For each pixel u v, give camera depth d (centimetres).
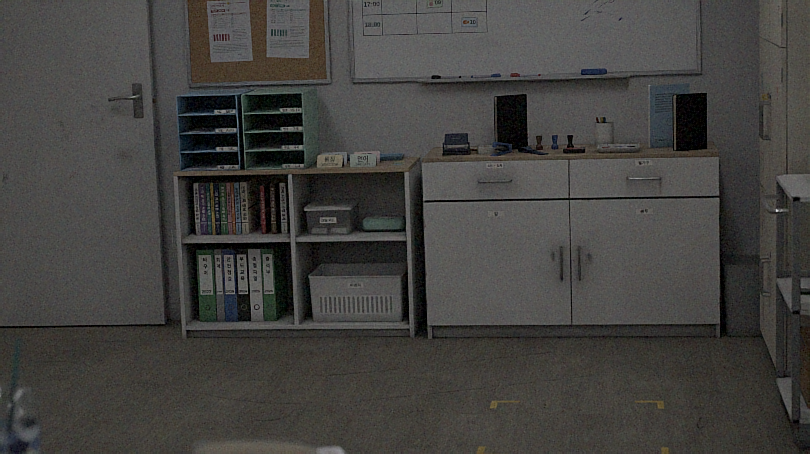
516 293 668.5
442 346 664.1
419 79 698.4
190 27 713.5
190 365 646.6
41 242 722.1
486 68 699.2
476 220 666.0
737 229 696.8
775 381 590.3
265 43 710.2
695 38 685.6
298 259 688.6
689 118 659.4
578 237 661.5
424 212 668.3
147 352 672.0
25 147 716.1
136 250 718.4
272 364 643.4
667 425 538.8
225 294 697.4
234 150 681.1
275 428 551.8
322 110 712.7
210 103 712.8
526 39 695.0
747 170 692.4
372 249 718.0
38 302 726.5
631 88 693.5
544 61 695.4
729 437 522.7
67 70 709.0
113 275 721.2
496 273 668.3
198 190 696.9
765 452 505.4
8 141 716.5
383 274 714.2
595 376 606.6
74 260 721.9
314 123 698.4
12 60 710.7
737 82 687.3
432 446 524.3
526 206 662.4
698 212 653.6
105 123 711.0
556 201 660.4
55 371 644.5
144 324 727.3
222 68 714.4
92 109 710.6
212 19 711.6
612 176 655.9
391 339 680.1
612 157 656.7
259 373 629.5
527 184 660.9
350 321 689.8
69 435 552.1
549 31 693.2
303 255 699.5
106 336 705.3
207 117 713.9
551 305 667.3
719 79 688.1
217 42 712.9
